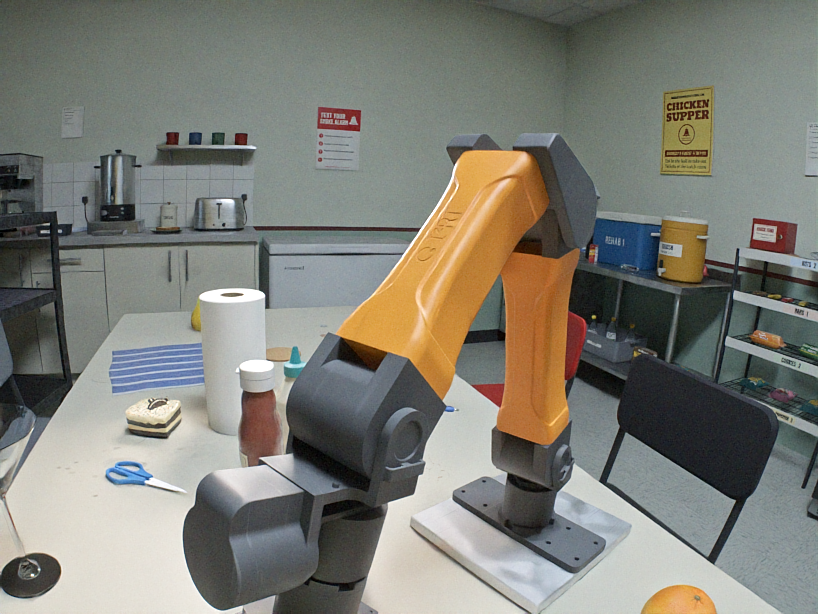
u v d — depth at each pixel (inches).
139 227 97.97
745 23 85.53
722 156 97.80
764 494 67.68
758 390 85.23
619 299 130.33
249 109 115.64
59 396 78.49
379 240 120.97
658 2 108.14
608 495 24.97
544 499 20.12
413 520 22.01
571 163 14.21
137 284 93.57
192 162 112.84
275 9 111.91
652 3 110.12
